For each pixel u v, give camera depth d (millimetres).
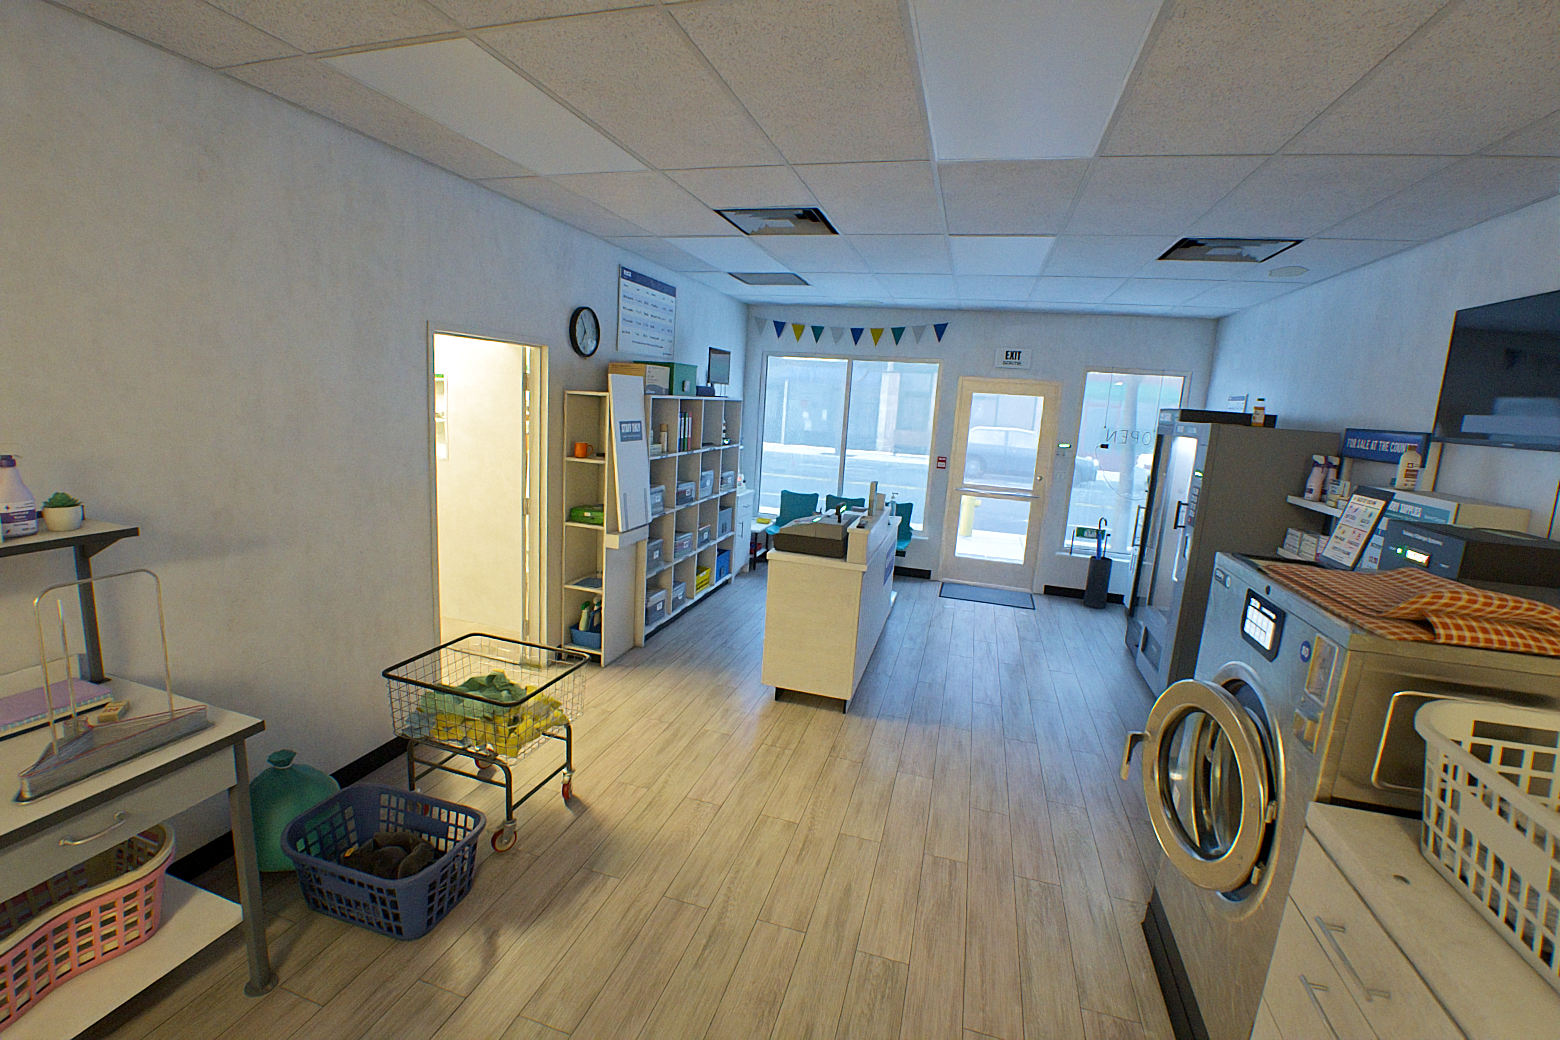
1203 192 2792
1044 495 6865
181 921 1884
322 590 2790
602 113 2401
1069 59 1809
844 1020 2009
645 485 4615
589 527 4377
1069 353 6570
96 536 1775
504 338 3695
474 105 2367
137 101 1964
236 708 2482
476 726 2699
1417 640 1353
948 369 6924
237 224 2297
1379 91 1820
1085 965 2257
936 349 6930
